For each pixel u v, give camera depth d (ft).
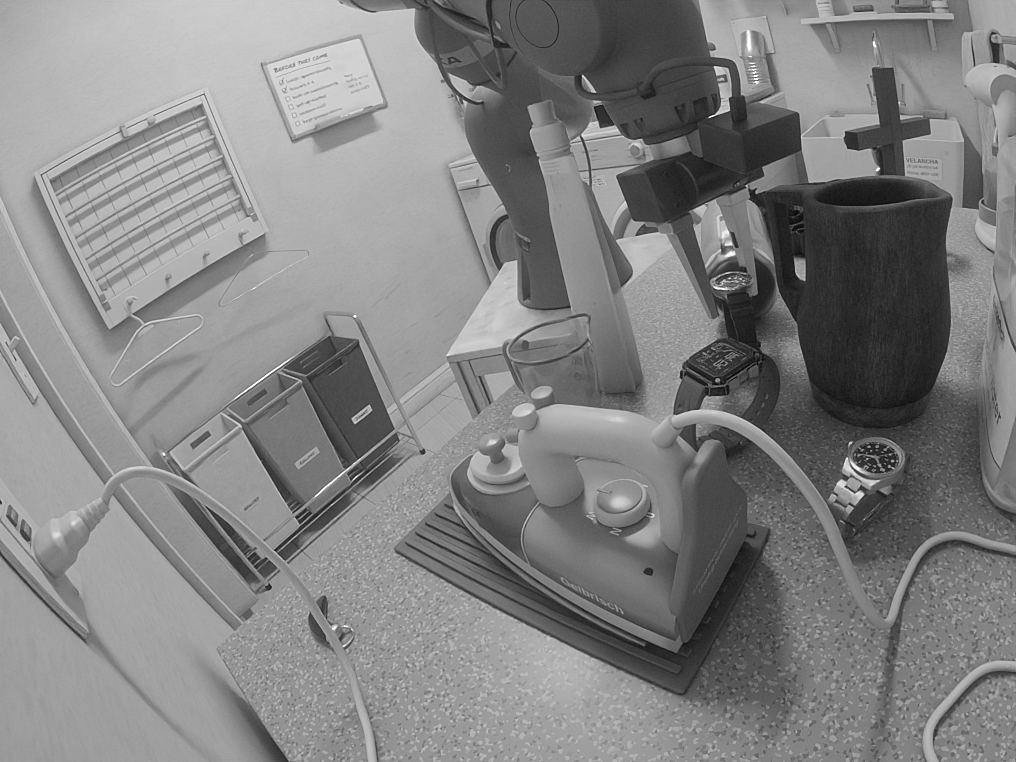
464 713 0.946
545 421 0.938
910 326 0.976
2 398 0.954
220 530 5.341
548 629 1.047
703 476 0.758
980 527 0.836
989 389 0.915
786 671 0.804
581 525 0.991
